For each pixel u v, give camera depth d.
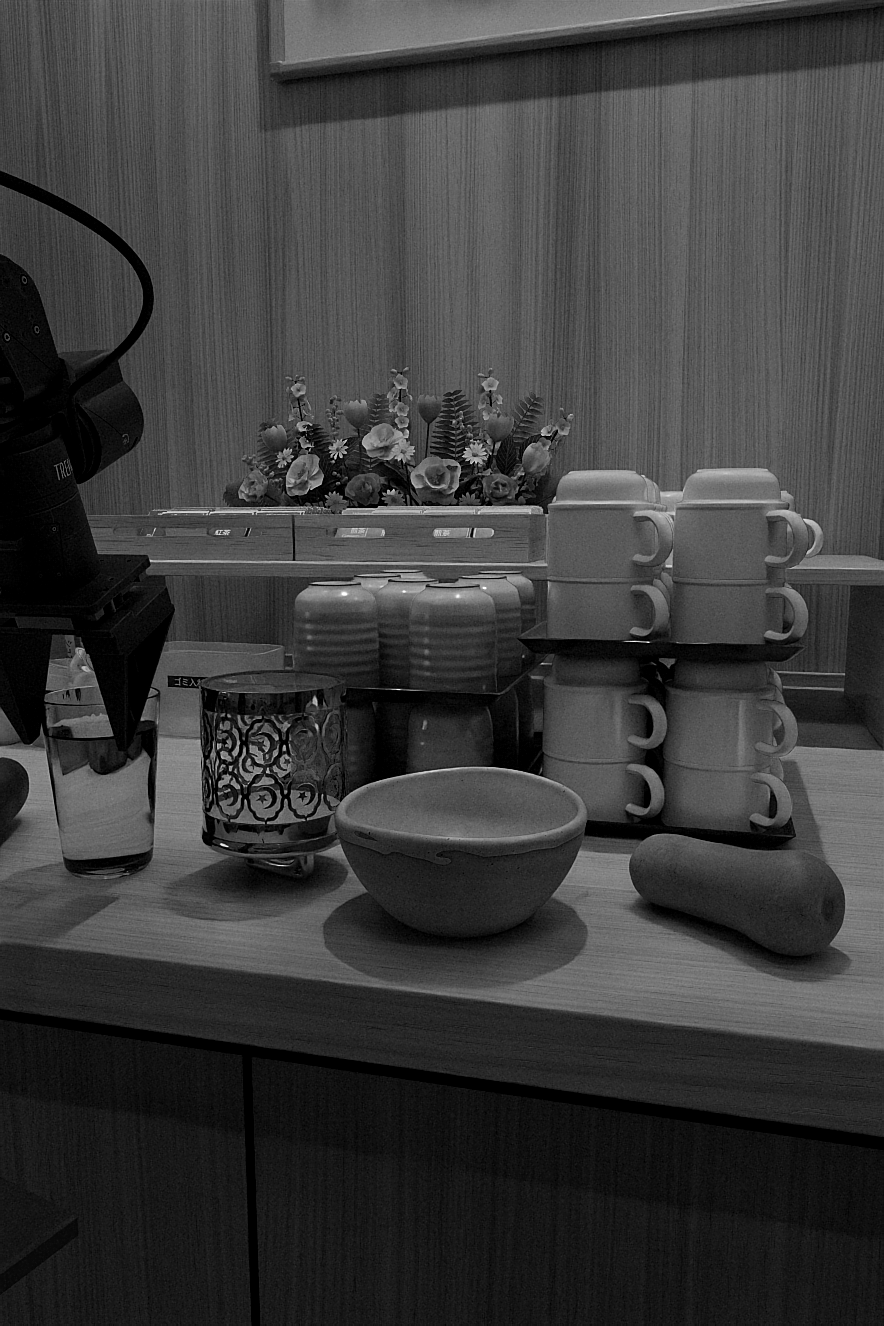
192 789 0.914
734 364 1.409
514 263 1.467
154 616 0.649
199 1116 0.608
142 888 0.672
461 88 1.451
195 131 1.563
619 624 0.765
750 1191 0.525
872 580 1.032
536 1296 0.567
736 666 0.752
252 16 1.514
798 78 1.337
